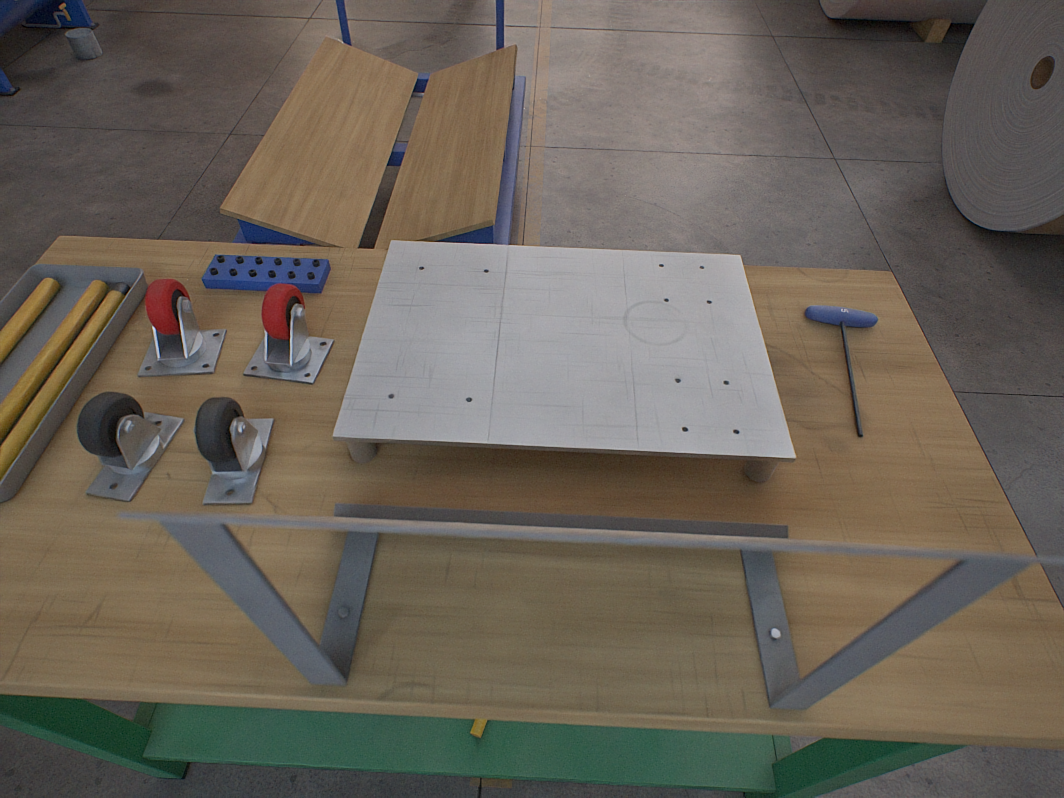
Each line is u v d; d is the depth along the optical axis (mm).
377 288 751
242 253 871
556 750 1038
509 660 532
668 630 550
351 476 644
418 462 657
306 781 1157
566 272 776
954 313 2009
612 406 642
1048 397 1790
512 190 1971
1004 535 616
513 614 557
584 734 1054
